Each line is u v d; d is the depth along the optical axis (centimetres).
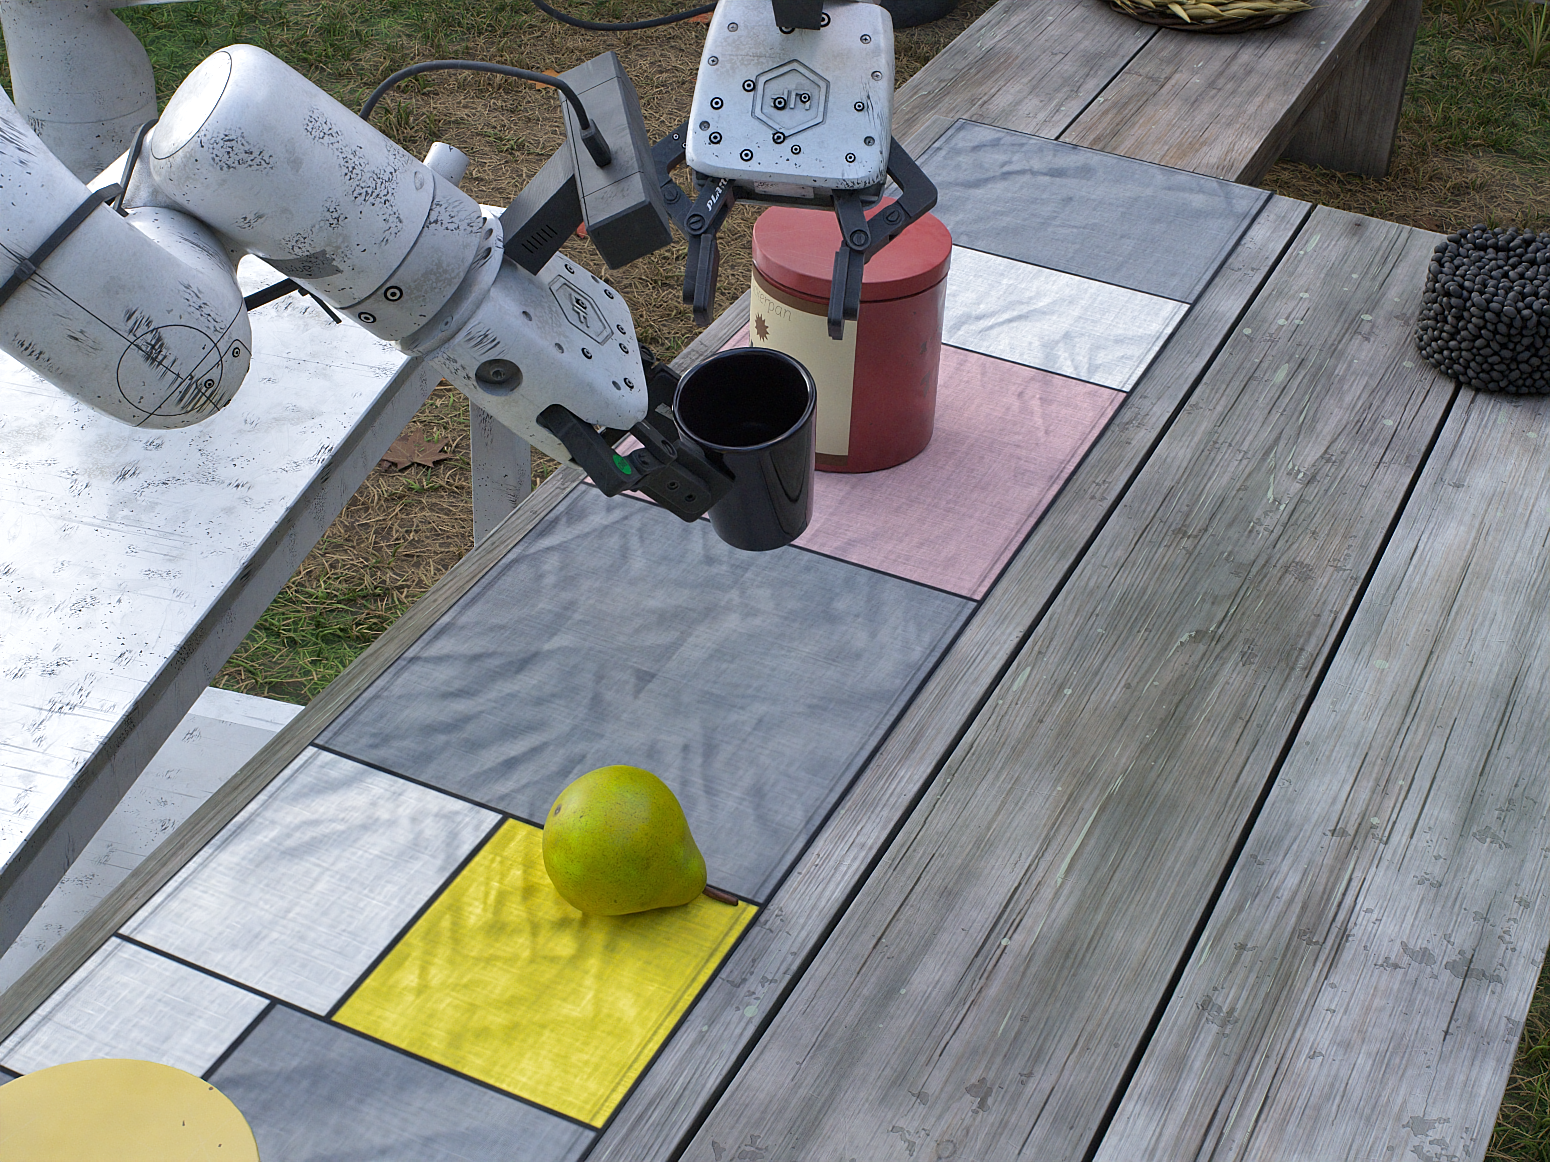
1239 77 270.8
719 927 110.7
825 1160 99.6
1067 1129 101.5
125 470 152.2
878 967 109.1
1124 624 132.1
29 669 134.8
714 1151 99.7
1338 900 114.1
